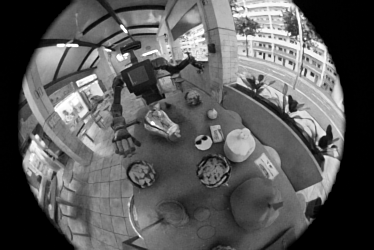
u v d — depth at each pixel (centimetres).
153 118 40.1
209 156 23.8
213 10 51.1
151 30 358.1
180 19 140.2
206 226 15.2
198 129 47.2
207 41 110.5
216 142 39.1
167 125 37.3
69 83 217.8
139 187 22.8
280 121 58.4
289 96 43.8
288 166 46.2
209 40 102.0
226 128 43.3
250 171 25.0
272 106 83.4
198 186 27.1
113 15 78.5
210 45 103.7
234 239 7.8
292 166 39.8
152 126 39.8
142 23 241.4
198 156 36.3
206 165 21.4
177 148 41.5
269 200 7.8
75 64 180.9
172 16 151.5
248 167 26.4
